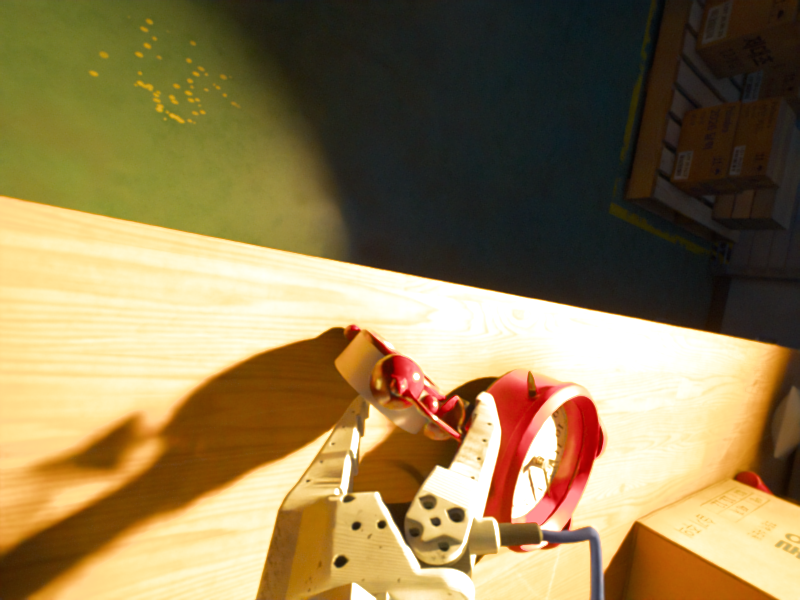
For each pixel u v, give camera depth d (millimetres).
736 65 1940
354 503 140
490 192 1474
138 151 873
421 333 268
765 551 470
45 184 798
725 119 1787
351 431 185
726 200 2204
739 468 706
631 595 492
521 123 1517
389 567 122
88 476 175
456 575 120
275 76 1009
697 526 502
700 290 2645
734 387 636
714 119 1819
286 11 1004
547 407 257
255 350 208
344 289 232
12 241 152
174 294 184
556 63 1582
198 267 188
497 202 1501
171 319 185
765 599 399
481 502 156
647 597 478
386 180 1224
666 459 524
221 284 195
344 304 233
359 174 1172
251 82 980
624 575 497
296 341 220
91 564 180
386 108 1193
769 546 482
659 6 1933
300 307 219
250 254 200
